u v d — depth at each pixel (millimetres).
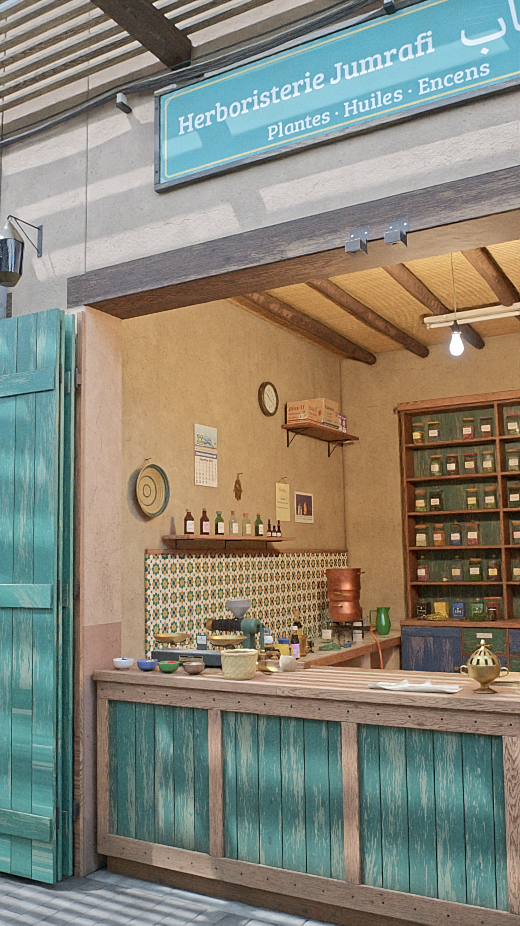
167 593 4340
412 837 2800
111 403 3833
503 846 2644
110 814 3470
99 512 3703
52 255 3857
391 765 2863
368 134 3060
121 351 3927
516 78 2751
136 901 3177
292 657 3445
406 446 6101
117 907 3122
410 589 5989
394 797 2846
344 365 6641
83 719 3517
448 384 6182
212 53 3365
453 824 2733
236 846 3147
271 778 3097
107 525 3746
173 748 3337
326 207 3124
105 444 3774
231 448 5055
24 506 3534
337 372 6599
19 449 3579
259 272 3328
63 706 3458
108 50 3624
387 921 2849
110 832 3461
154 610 4230
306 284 4833
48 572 3434
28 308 3907
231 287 3508
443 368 6213
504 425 5930
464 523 6016
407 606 6188
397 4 3008
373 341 6147
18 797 3402
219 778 3196
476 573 5798
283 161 3243
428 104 2909
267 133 3267
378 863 2853
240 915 3039
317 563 5984
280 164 3249
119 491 3839
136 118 3666
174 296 3615
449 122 2898
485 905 2654
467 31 2869
